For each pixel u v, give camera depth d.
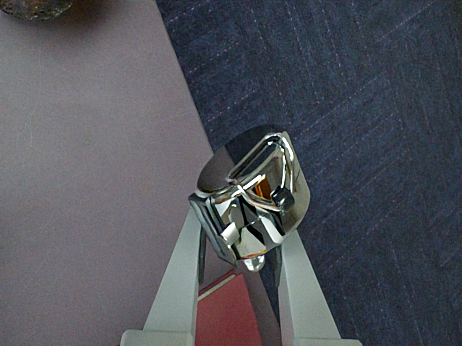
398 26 1.686
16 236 0.349
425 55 1.749
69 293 0.367
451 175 1.827
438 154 1.793
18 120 0.348
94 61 0.371
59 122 0.360
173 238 0.403
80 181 0.368
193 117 0.408
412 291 1.753
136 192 0.388
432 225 1.789
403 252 1.727
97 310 0.377
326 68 1.553
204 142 0.413
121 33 0.379
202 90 1.363
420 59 1.738
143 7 0.386
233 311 0.409
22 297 0.352
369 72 1.634
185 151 0.406
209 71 1.371
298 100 1.508
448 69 1.804
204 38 1.361
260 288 0.442
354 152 1.614
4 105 0.344
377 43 1.646
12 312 0.350
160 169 0.397
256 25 1.434
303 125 1.520
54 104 0.359
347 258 1.614
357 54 1.608
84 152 0.369
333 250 1.586
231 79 1.403
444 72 1.795
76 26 0.364
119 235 0.383
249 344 0.417
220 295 0.404
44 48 0.354
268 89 1.459
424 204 1.767
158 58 0.393
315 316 0.151
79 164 0.368
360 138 1.624
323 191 1.561
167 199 0.400
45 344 0.360
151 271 0.396
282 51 1.477
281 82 1.479
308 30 1.518
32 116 0.352
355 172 1.619
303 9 1.507
